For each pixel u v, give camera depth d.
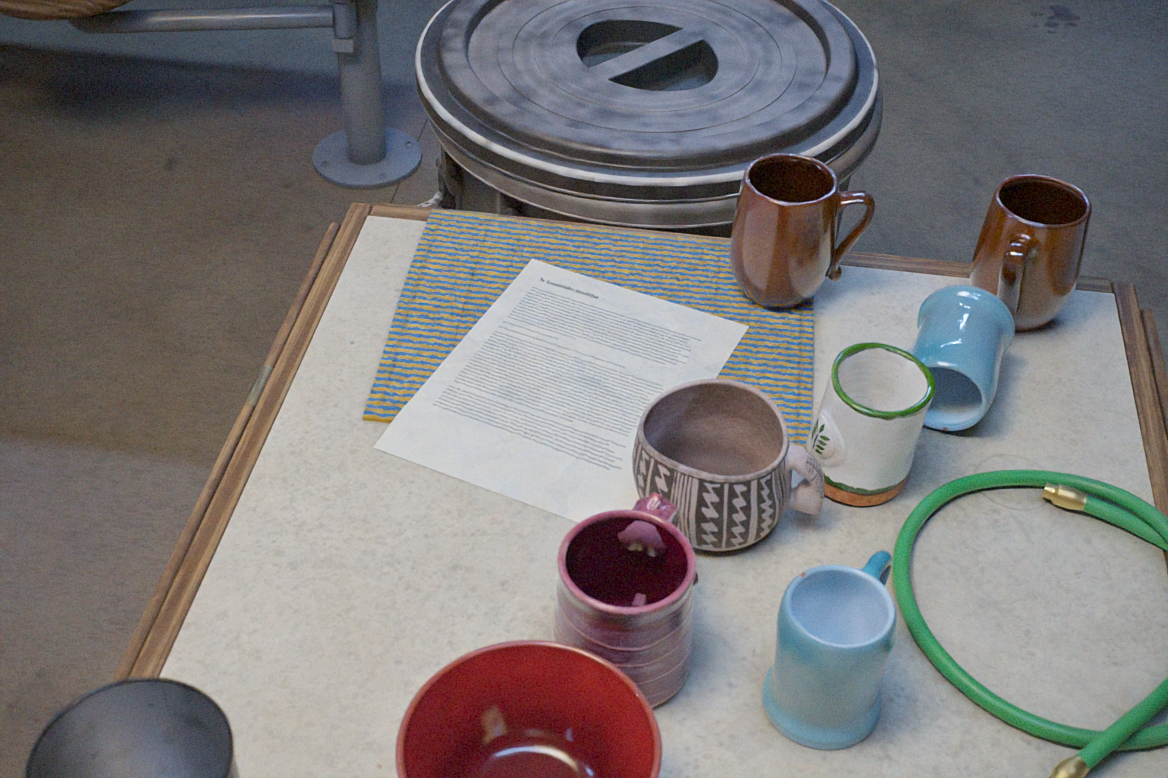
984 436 1.227
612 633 0.961
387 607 1.079
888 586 1.103
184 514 2.171
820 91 1.629
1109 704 1.026
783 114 1.592
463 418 1.224
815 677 0.951
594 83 1.666
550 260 1.390
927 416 1.231
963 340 1.197
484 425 1.218
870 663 0.941
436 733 0.923
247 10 2.589
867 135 1.647
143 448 2.273
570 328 1.314
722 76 1.683
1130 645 1.065
